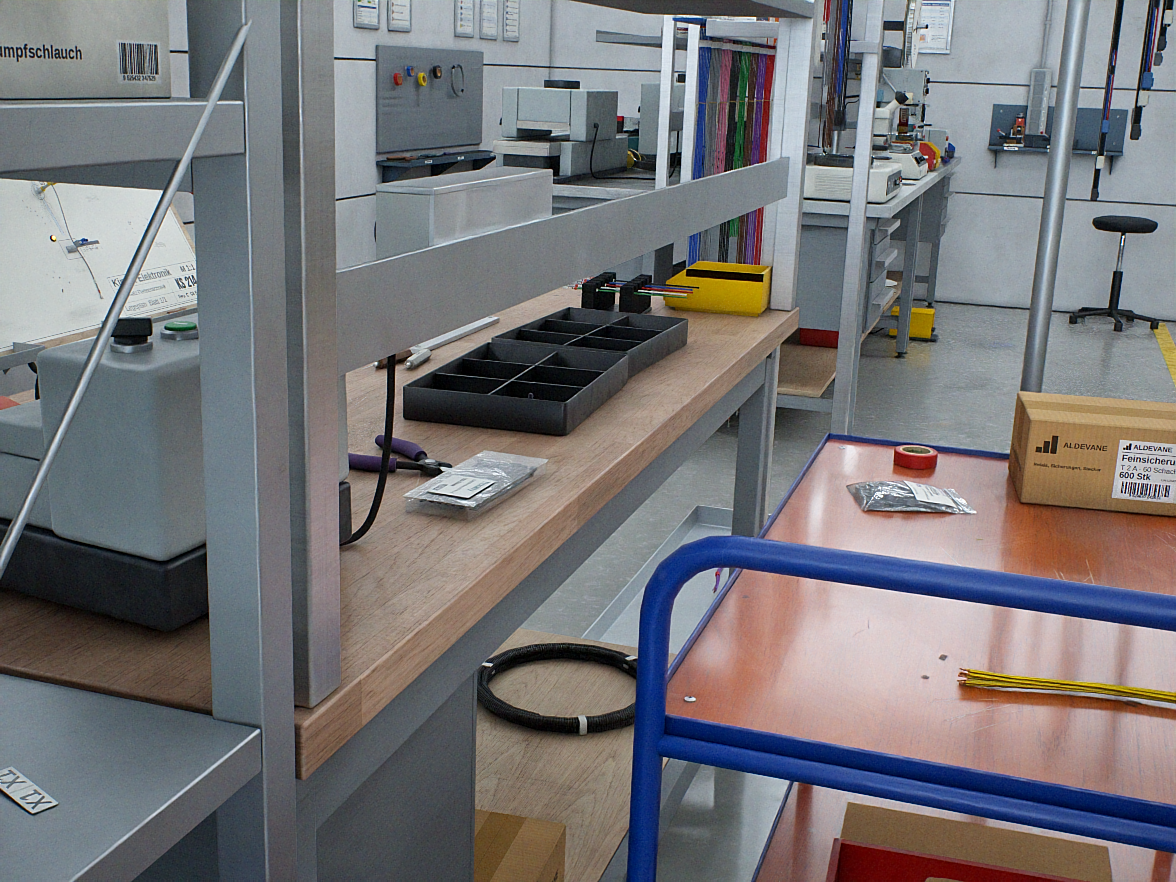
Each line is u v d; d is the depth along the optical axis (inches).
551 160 222.09
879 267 194.10
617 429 63.26
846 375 146.20
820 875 72.36
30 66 23.75
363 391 68.67
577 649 103.06
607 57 342.42
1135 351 277.87
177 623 38.47
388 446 46.49
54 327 139.38
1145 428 65.86
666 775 86.87
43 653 37.49
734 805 99.06
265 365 30.32
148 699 35.37
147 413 36.50
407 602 42.01
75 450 38.05
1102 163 117.43
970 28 314.66
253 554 31.08
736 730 42.76
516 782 85.31
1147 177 310.48
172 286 158.88
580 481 55.05
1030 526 64.42
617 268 199.85
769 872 72.45
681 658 48.05
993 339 285.01
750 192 83.33
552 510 51.30
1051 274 81.95
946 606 54.16
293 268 31.96
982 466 74.26
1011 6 310.88
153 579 37.95
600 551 150.34
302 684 34.70
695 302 95.14
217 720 32.43
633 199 59.82
